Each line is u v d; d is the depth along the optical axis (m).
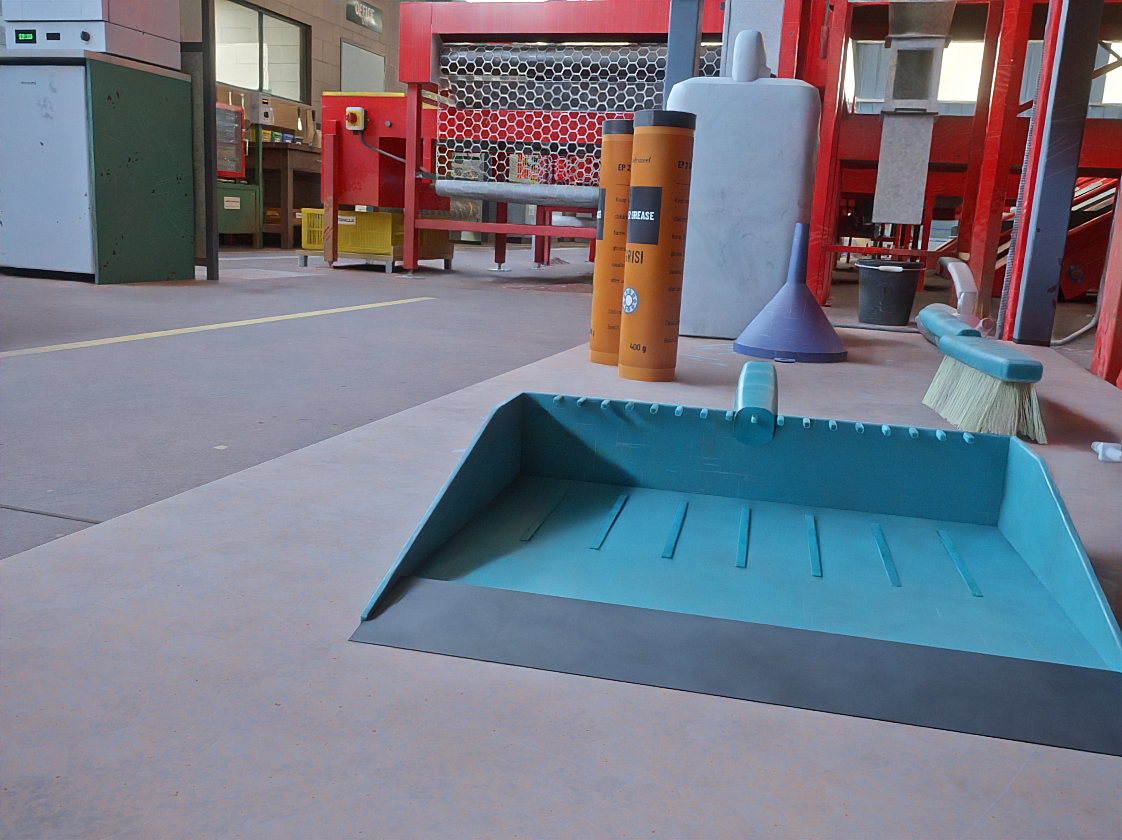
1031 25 5.089
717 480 0.493
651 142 0.830
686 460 0.494
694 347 1.142
